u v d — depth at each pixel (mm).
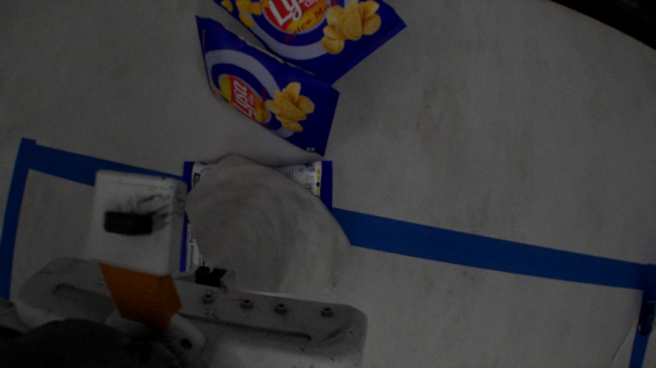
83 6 497
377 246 436
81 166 455
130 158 455
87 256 436
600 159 449
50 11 499
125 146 458
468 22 480
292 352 158
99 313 172
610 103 462
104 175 142
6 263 434
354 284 430
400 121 458
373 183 447
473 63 470
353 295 428
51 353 89
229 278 260
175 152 456
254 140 457
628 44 480
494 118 459
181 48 478
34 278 186
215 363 157
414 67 469
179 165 453
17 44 492
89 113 466
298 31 364
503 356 413
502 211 441
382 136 456
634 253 428
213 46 357
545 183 445
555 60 472
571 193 443
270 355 156
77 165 455
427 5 484
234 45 351
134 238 140
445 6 484
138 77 473
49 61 483
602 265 427
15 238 440
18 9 505
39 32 493
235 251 296
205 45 364
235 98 400
